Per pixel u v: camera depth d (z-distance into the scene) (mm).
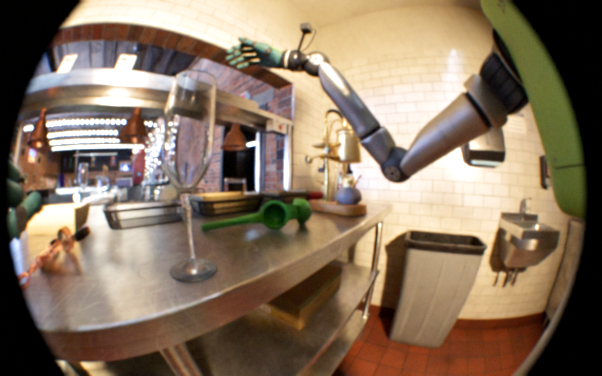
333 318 544
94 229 233
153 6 283
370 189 1237
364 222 456
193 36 521
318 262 273
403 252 1095
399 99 1034
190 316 114
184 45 564
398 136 1078
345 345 695
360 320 882
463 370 352
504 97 113
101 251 155
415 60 890
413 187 1044
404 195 1086
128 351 59
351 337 749
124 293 98
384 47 1013
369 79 1147
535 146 362
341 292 714
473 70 609
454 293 641
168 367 240
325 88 385
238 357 352
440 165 915
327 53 1336
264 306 578
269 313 566
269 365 337
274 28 896
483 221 725
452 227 876
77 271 84
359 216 535
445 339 694
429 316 722
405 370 581
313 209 668
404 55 932
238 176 7479
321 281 628
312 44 1263
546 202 312
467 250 611
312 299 539
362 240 1290
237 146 971
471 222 786
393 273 1137
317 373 529
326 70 356
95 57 1809
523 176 484
